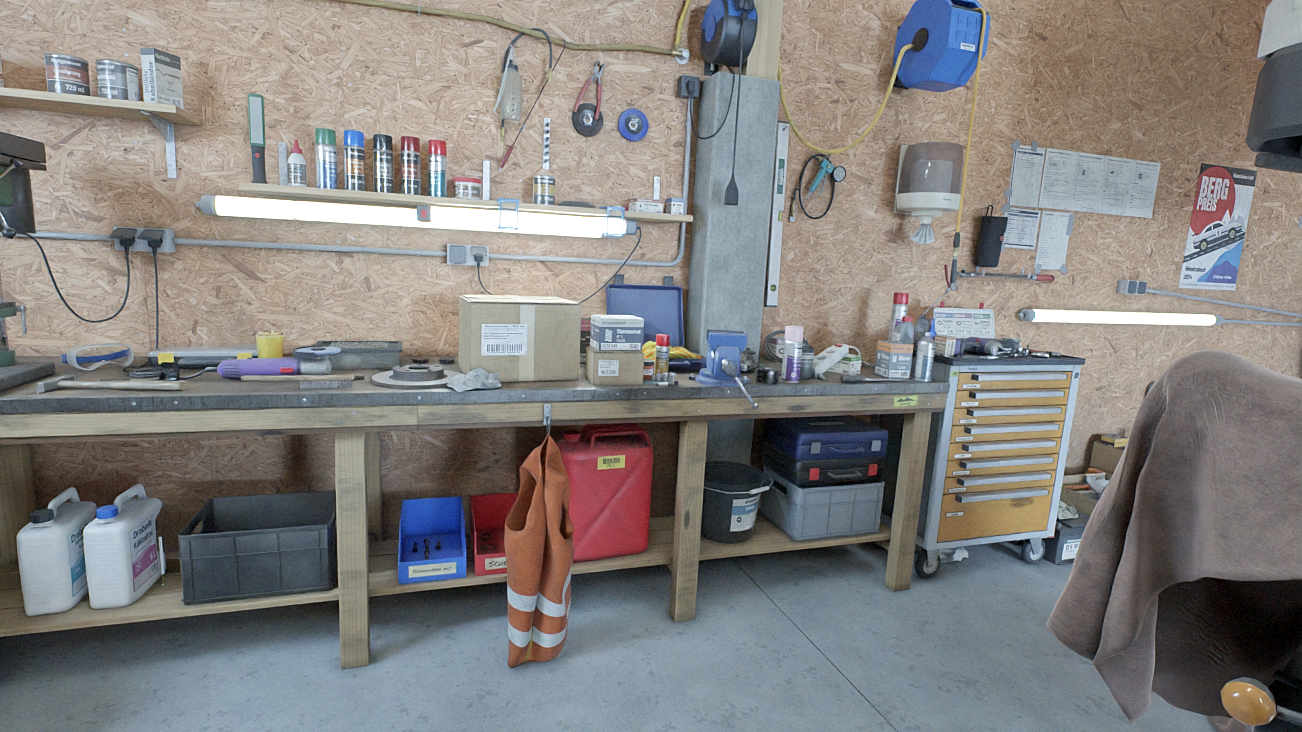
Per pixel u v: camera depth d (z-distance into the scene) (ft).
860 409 7.740
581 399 6.601
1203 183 11.920
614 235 7.941
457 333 8.205
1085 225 11.199
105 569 5.991
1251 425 2.456
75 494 6.398
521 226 7.639
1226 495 2.516
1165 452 2.796
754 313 8.818
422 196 7.197
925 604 8.299
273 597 6.394
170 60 6.517
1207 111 11.649
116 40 6.647
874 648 7.281
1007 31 10.023
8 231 5.381
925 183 9.281
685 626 7.526
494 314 6.584
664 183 8.719
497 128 7.939
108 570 5.997
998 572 9.295
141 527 6.255
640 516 7.622
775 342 9.077
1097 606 2.897
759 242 8.660
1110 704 6.525
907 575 8.600
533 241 8.307
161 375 6.067
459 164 7.873
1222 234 12.303
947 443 8.470
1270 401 2.422
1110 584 2.894
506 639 7.099
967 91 9.980
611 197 8.526
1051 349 11.444
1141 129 11.228
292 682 6.236
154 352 6.857
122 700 5.883
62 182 6.704
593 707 6.103
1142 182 11.432
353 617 6.403
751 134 8.364
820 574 8.962
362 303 7.797
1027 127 10.455
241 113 7.089
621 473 7.424
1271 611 4.319
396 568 7.089
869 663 7.000
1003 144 10.364
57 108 6.401
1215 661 3.867
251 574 6.300
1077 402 11.871
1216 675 3.954
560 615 6.510
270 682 6.221
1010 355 9.042
